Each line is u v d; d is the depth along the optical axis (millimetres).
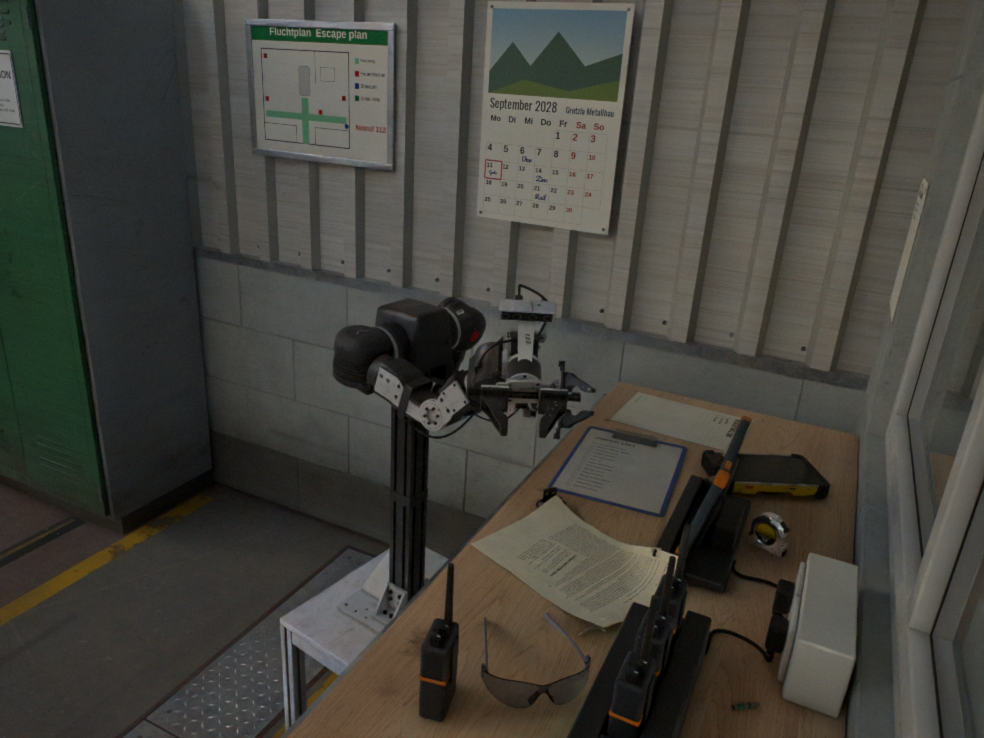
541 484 1464
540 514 1350
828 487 1452
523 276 2300
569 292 2236
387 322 1541
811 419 2008
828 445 1710
